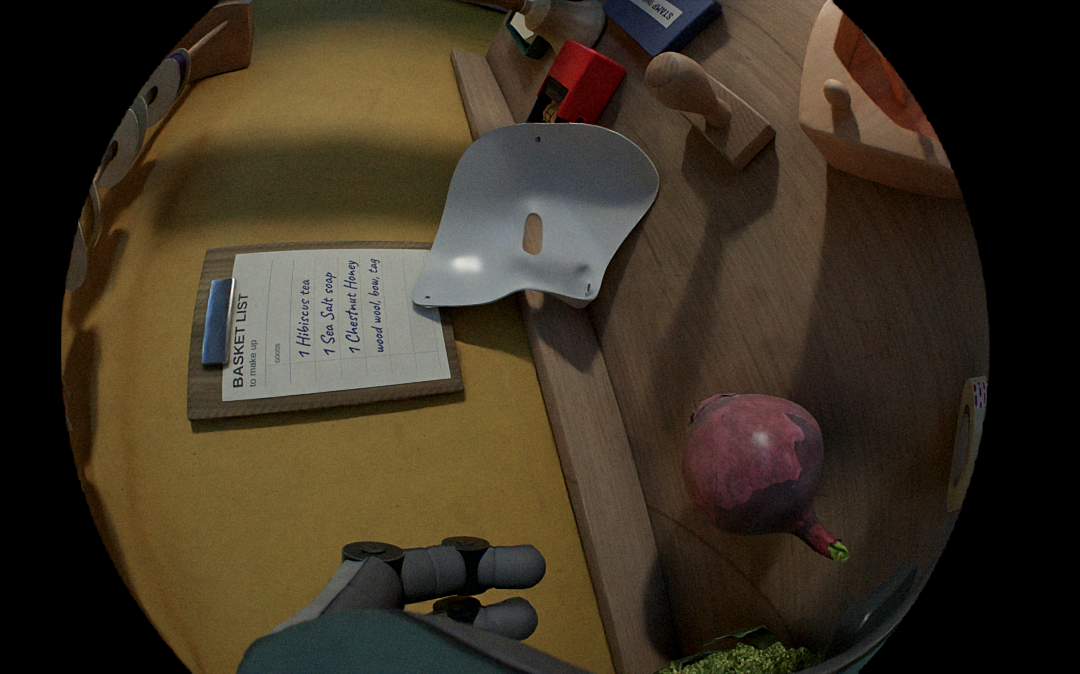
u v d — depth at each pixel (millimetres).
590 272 238
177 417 128
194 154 174
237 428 149
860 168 80
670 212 201
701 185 177
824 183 110
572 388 245
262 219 197
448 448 207
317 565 142
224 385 145
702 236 183
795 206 128
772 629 127
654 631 193
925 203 58
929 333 70
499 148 221
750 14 101
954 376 54
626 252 240
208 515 119
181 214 160
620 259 247
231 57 192
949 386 57
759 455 103
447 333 228
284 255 190
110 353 101
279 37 275
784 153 126
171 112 157
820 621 98
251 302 169
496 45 391
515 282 235
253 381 156
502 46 375
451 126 335
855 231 102
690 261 193
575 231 242
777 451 100
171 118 157
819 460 98
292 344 175
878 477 93
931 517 51
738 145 136
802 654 70
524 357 260
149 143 137
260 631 104
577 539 221
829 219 113
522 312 265
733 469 108
